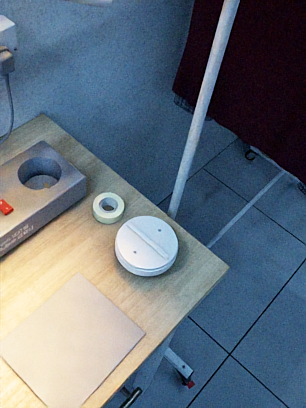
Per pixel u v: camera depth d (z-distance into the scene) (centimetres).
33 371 60.3
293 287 169.1
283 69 88.1
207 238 178.3
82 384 59.9
